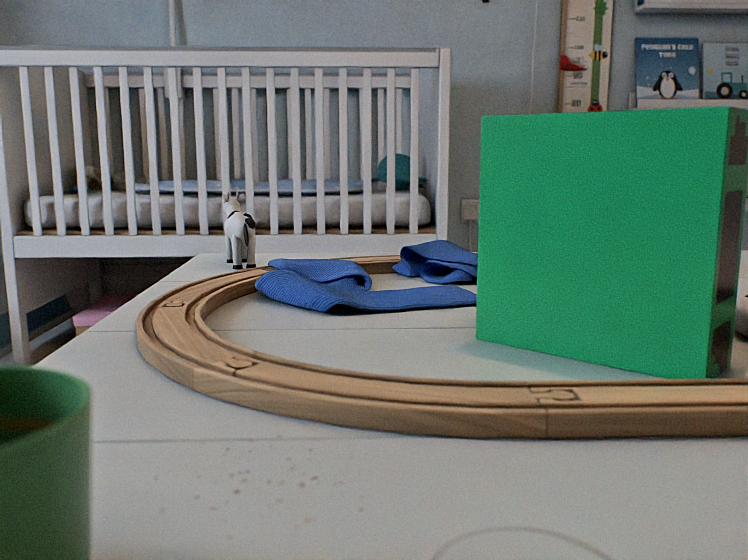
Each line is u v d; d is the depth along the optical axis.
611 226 0.370
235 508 0.230
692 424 0.286
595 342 0.385
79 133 1.904
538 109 2.604
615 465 0.262
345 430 0.295
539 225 0.398
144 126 2.516
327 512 0.228
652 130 0.349
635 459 0.267
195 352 0.367
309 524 0.220
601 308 0.380
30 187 1.925
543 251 0.399
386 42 2.541
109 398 0.333
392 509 0.230
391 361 0.392
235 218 0.698
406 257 0.660
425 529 0.217
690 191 0.341
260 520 0.223
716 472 0.256
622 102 2.611
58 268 2.245
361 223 2.015
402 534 0.215
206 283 0.561
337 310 0.518
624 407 0.295
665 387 0.312
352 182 2.253
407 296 0.550
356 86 2.511
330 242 1.975
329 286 0.555
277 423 0.302
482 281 0.429
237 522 0.222
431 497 0.238
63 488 0.161
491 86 2.583
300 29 2.522
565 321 0.395
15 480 0.148
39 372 0.198
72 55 1.860
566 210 0.386
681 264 0.349
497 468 0.259
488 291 0.427
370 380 0.322
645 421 0.285
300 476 0.253
